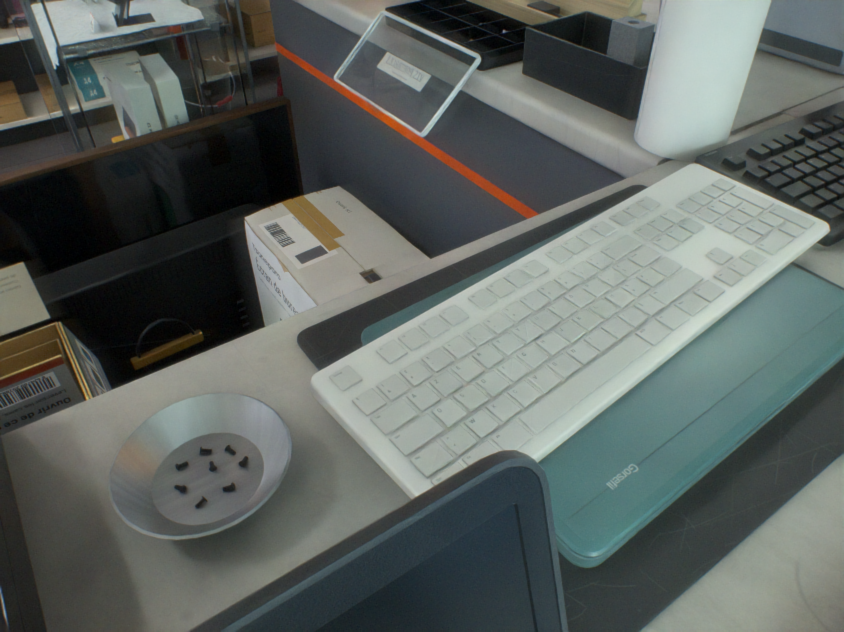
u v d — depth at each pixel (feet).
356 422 1.286
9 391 2.990
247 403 1.376
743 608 1.111
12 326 3.691
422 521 0.354
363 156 4.487
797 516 1.242
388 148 4.143
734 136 2.453
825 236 1.887
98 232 4.212
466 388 1.346
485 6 3.577
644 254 1.691
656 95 2.251
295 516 1.254
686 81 2.151
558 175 2.910
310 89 4.808
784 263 1.694
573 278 1.614
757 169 2.075
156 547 1.209
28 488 1.309
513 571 0.410
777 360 1.452
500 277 1.624
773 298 1.615
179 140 4.226
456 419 1.287
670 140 2.287
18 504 1.281
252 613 0.310
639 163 2.377
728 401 1.363
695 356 1.465
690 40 2.076
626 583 1.136
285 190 4.921
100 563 1.186
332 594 0.334
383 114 4.028
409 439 1.249
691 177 1.992
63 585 1.155
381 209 4.562
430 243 4.148
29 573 1.136
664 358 1.438
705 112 2.195
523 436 1.259
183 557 1.193
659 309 1.538
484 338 1.454
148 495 1.259
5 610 0.923
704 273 1.650
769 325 1.540
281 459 1.273
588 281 1.607
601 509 1.173
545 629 0.443
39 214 3.935
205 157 4.395
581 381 1.366
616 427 1.314
